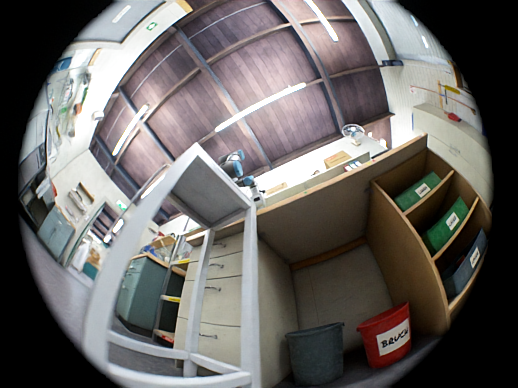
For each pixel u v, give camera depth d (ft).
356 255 2.897
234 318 1.415
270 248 2.945
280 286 2.510
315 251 3.280
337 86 6.253
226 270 2.120
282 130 8.271
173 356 0.632
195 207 2.276
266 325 1.454
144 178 10.073
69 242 3.141
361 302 1.987
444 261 0.906
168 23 2.424
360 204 2.294
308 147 8.562
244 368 0.540
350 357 0.925
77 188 4.801
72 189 4.325
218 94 6.281
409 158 1.612
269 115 7.695
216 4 2.656
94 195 6.070
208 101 7.021
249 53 5.325
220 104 7.193
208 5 2.525
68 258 2.674
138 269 3.317
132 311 2.097
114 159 8.440
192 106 7.109
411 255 1.026
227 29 4.197
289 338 1.261
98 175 6.941
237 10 3.261
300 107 7.331
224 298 1.725
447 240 0.564
